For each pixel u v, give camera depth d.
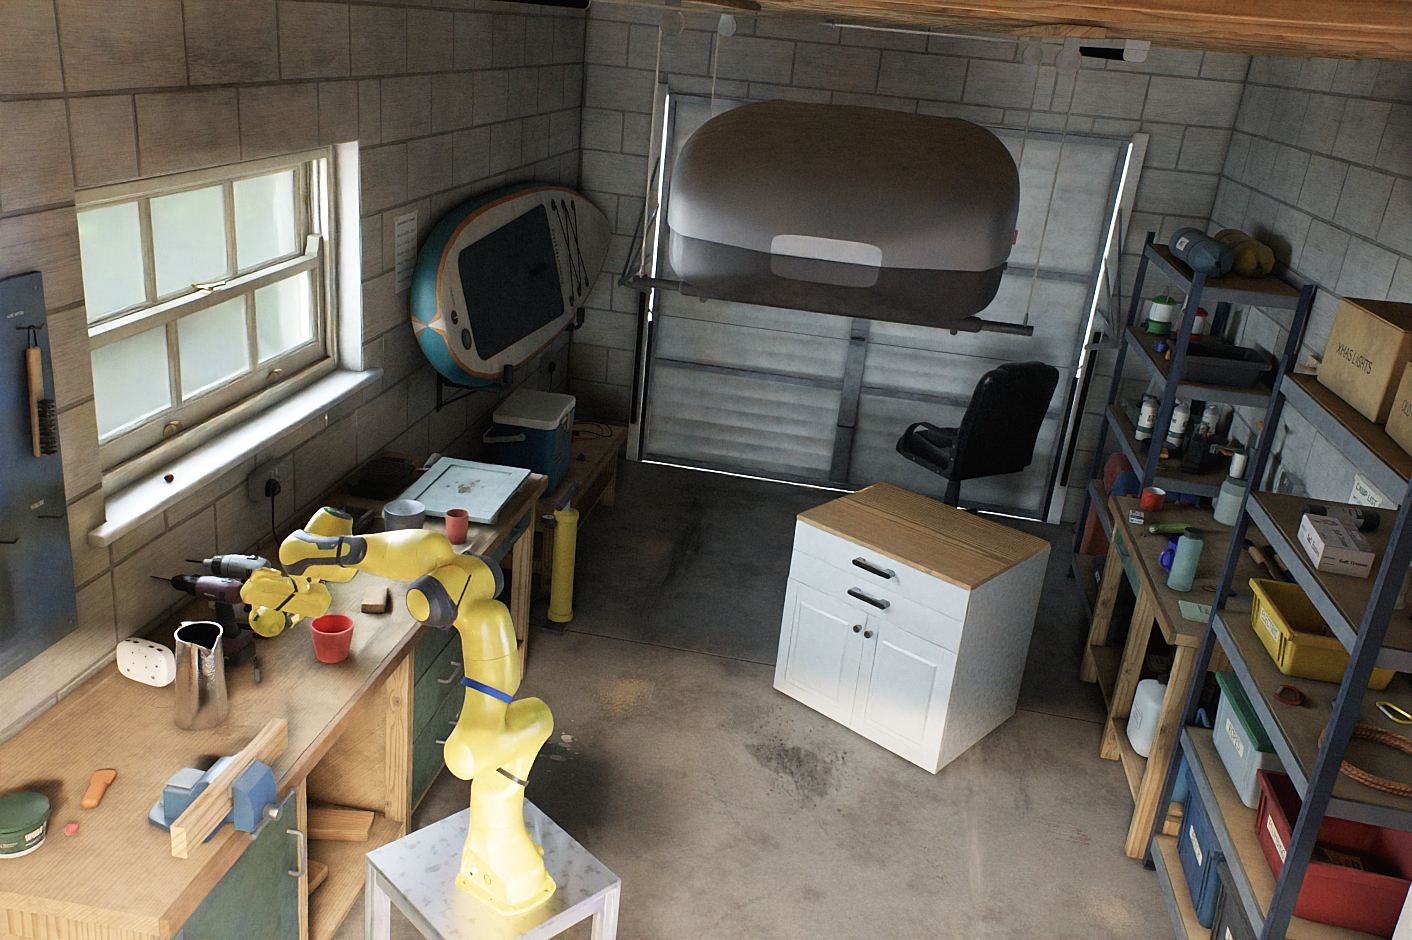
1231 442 5.263
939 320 2.396
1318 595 2.918
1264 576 4.245
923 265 2.316
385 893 2.557
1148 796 3.959
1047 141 6.190
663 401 7.022
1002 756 4.535
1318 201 4.684
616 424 7.134
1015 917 3.711
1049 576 6.135
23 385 2.528
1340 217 4.435
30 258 2.518
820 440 6.941
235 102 3.184
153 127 2.858
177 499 3.101
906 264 2.308
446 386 5.064
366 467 4.232
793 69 6.290
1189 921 3.585
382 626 3.277
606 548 5.930
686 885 3.695
